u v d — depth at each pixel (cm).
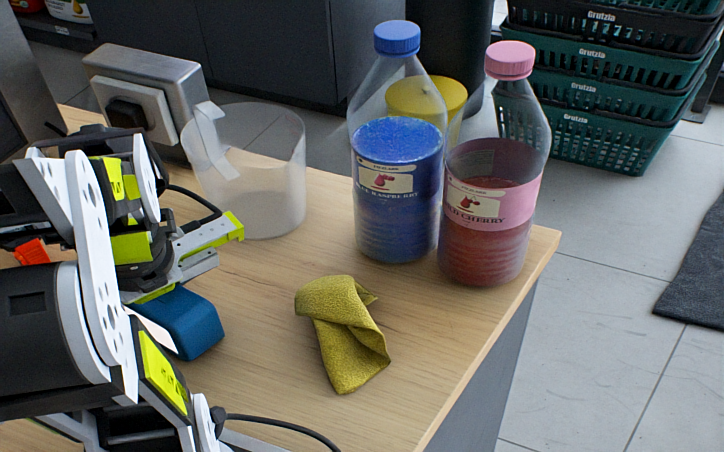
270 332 79.9
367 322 73.7
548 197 214.4
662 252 199.1
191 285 84.6
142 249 57.8
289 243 87.9
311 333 79.5
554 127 212.8
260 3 209.9
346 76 227.8
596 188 215.6
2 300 29.4
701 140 226.0
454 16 206.5
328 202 91.8
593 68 195.0
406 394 74.2
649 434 166.2
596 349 181.0
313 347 78.3
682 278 192.0
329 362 74.6
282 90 233.4
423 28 212.2
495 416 117.9
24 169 27.8
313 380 75.8
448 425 85.9
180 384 47.8
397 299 81.7
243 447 69.9
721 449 163.0
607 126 204.5
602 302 189.8
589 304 189.6
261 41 220.9
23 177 28.2
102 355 30.6
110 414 54.6
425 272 83.9
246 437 70.5
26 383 30.3
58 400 32.4
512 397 174.0
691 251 197.5
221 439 70.6
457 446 98.4
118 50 90.7
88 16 257.4
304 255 86.5
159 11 228.1
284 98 246.0
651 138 202.0
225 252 87.5
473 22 209.3
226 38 225.7
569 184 217.2
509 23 192.6
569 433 167.4
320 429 72.2
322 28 208.0
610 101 205.6
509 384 115.4
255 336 79.6
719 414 168.4
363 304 78.9
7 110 87.5
